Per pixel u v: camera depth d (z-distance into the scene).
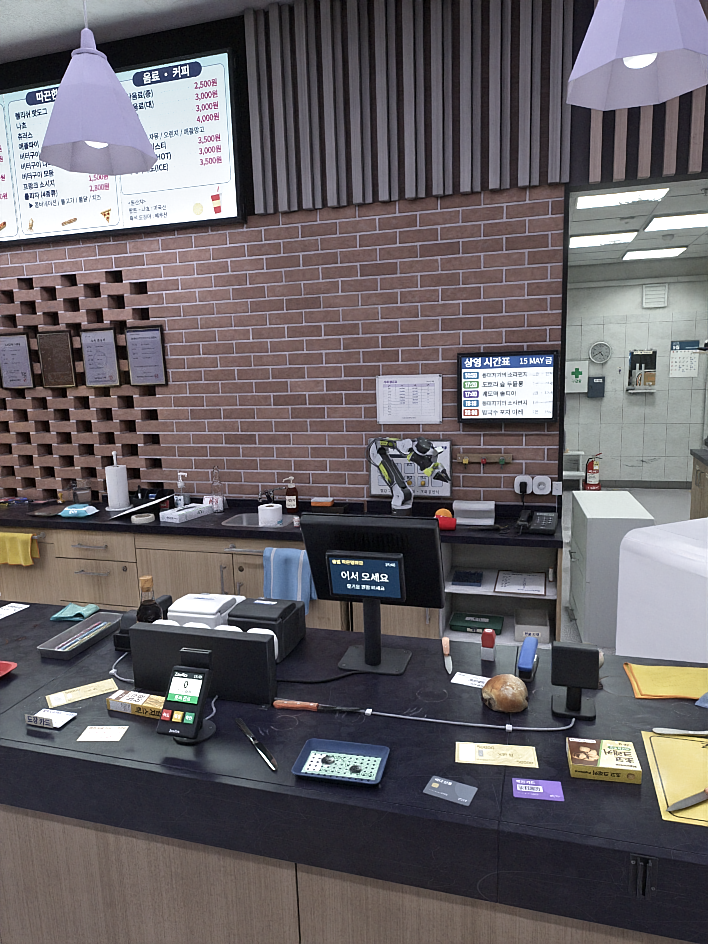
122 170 1.560
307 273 3.251
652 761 1.239
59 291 3.674
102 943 1.413
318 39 3.050
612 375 7.964
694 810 1.104
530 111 2.843
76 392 3.762
